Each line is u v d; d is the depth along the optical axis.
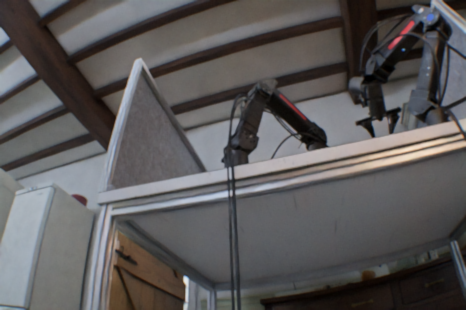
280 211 0.795
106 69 2.516
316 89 2.798
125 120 0.932
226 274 1.241
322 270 1.246
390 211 0.846
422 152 0.574
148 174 1.061
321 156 0.635
